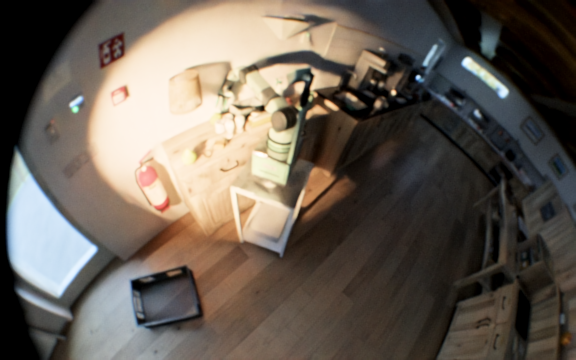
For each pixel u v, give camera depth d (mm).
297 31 967
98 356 552
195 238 1556
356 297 1796
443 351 1593
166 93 736
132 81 484
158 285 1220
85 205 573
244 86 1190
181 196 1442
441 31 2452
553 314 959
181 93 666
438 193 3144
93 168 541
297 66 1402
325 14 1050
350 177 2585
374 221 2336
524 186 3894
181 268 1273
